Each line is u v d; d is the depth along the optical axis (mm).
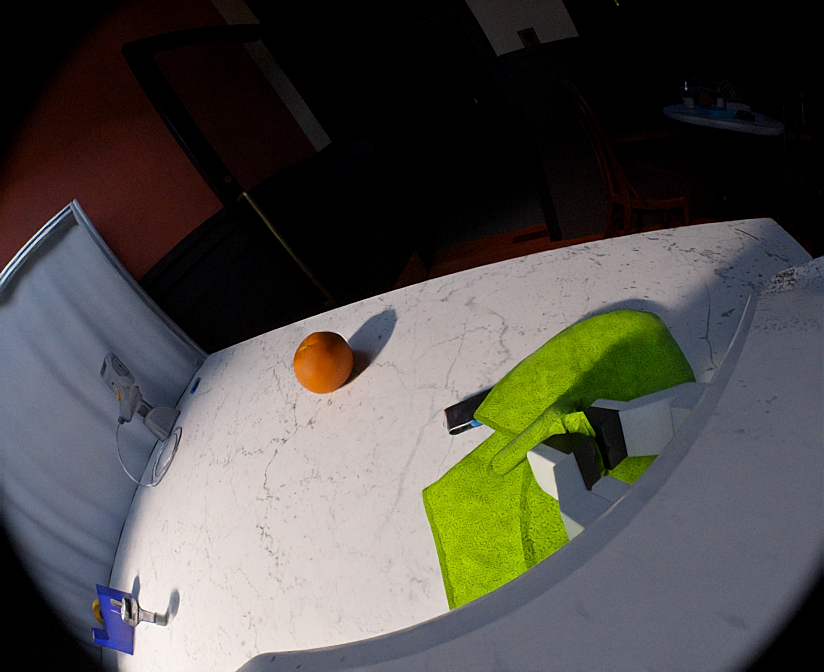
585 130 779
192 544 191
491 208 2321
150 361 559
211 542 184
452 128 6514
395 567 121
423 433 181
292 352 370
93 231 346
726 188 595
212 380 518
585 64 704
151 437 511
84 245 338
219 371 528
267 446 251
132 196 515
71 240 293
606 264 199
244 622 108
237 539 176
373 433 201
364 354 277
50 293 243
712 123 377
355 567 128
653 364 110
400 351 253
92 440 329
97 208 393
